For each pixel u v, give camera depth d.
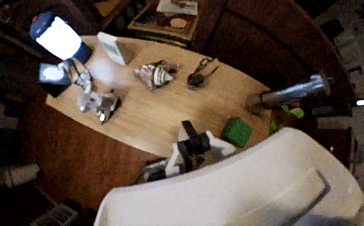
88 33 0.315
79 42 0.176
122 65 0.234
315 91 0.076
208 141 0.095
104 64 0.231
